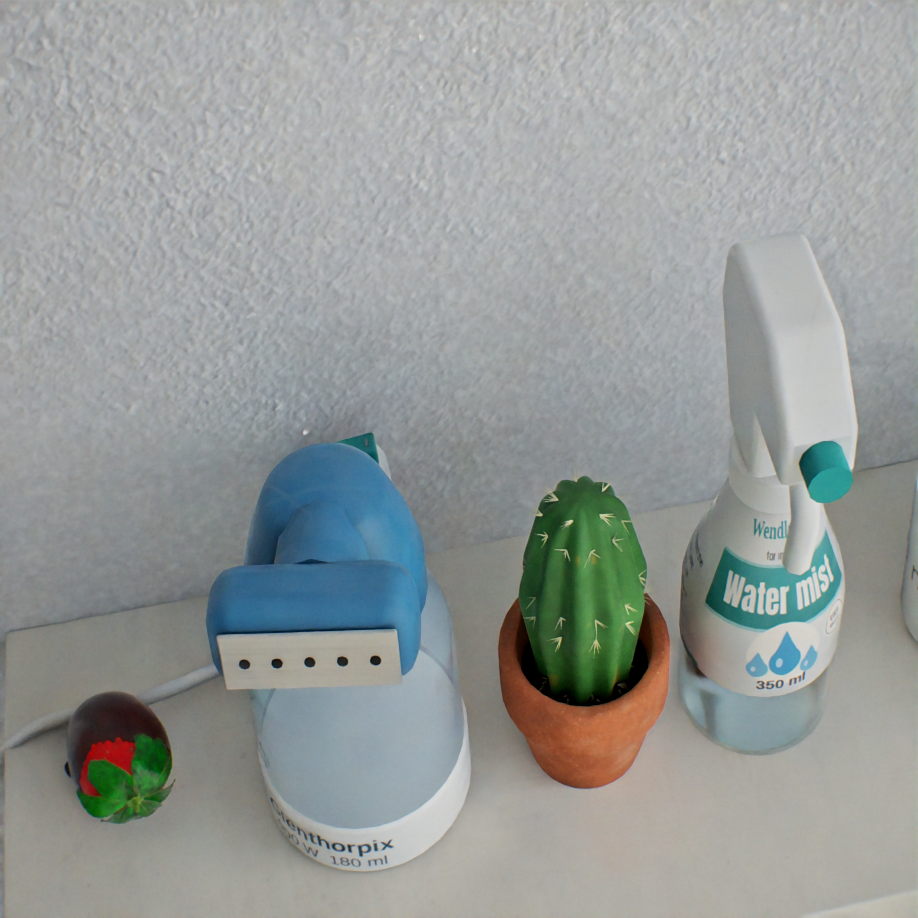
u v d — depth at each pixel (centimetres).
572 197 68.0
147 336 69.1
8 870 71.4
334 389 72.7
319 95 62.9
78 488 74.0
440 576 79.5
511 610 70.3
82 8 58.9
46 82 60.5
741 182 68.9
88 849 71.8
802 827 70.1
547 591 64.4
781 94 66.3
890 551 78.5
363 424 74.3
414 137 64.8
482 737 73.9
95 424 71.7
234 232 66.4
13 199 63.6
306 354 71.1
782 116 67.0
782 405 57.6
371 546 60.4
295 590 56.6
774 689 68.8
